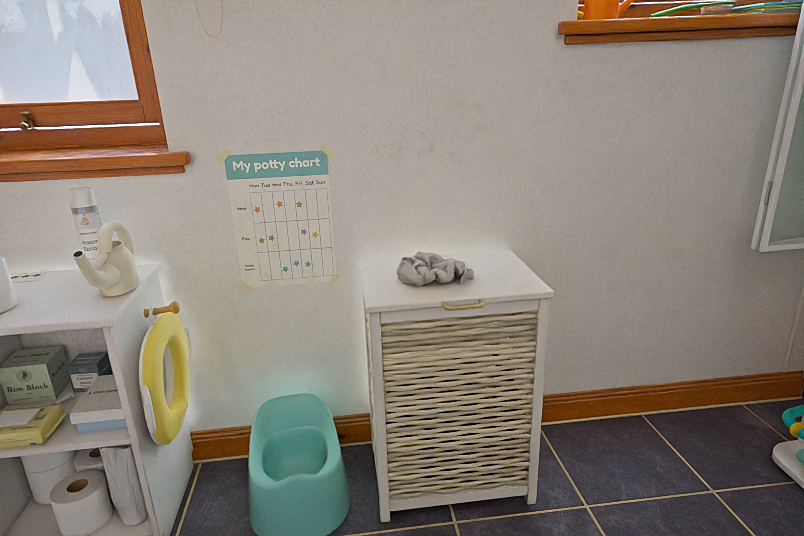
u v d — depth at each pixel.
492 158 1.391
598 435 1.620
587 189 1.452
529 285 1.200
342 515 1.336
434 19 1.261
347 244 1.422
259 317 1.462
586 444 1.584
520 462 1.335
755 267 1.602
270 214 1.368
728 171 1.485
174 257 1.377
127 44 1.369
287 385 1.544
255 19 1.215
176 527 1.347
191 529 1.339
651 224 1.512
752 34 1.351
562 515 1.339
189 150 1.293
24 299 1.154
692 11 1.493
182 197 1.328
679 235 1.534
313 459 1.478
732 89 1.408
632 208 1.488
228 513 1.383
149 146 1.399
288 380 1.539
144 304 1.252
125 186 1.303
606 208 1.478
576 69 1.340
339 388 1.569
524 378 1.251
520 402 1.270
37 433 1.134
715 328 1.659
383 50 1.270
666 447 1.562
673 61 1.364
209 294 1.422
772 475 1.447
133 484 1.236
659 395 1.699
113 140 1.423
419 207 1.412
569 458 1.530
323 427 1.460
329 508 1.298
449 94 1.323
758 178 1.504
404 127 1.337
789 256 1.603
